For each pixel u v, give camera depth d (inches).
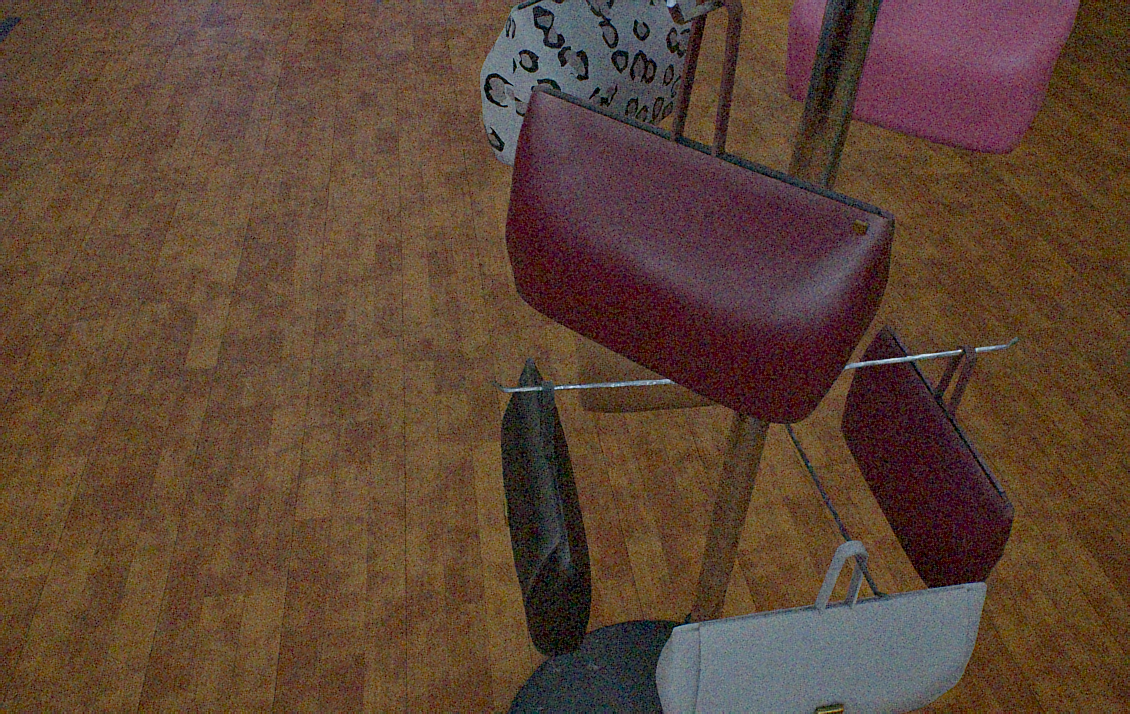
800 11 26.94
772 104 116.00
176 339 74.40
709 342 16.01
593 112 16.99
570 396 71.04
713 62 126.08
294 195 93.03
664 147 16.28
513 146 23.78
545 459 27.68
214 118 105.51
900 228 93.30
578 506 29.25
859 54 20.41
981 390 73.86
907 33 25.33
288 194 93.13
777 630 23.84
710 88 119.17
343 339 75.35
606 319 17.63
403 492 62.62
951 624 24.71
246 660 52.41
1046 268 88.51
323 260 84.21
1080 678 53.79
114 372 70.97
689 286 15.86
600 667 51.49
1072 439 69.81
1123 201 99.74
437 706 50.69
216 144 100.65
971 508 28.34
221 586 56.21
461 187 96.10
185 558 57.72
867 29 20.05
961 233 92.99
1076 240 92.86
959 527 28.66
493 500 62.36
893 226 14.81
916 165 104.36
